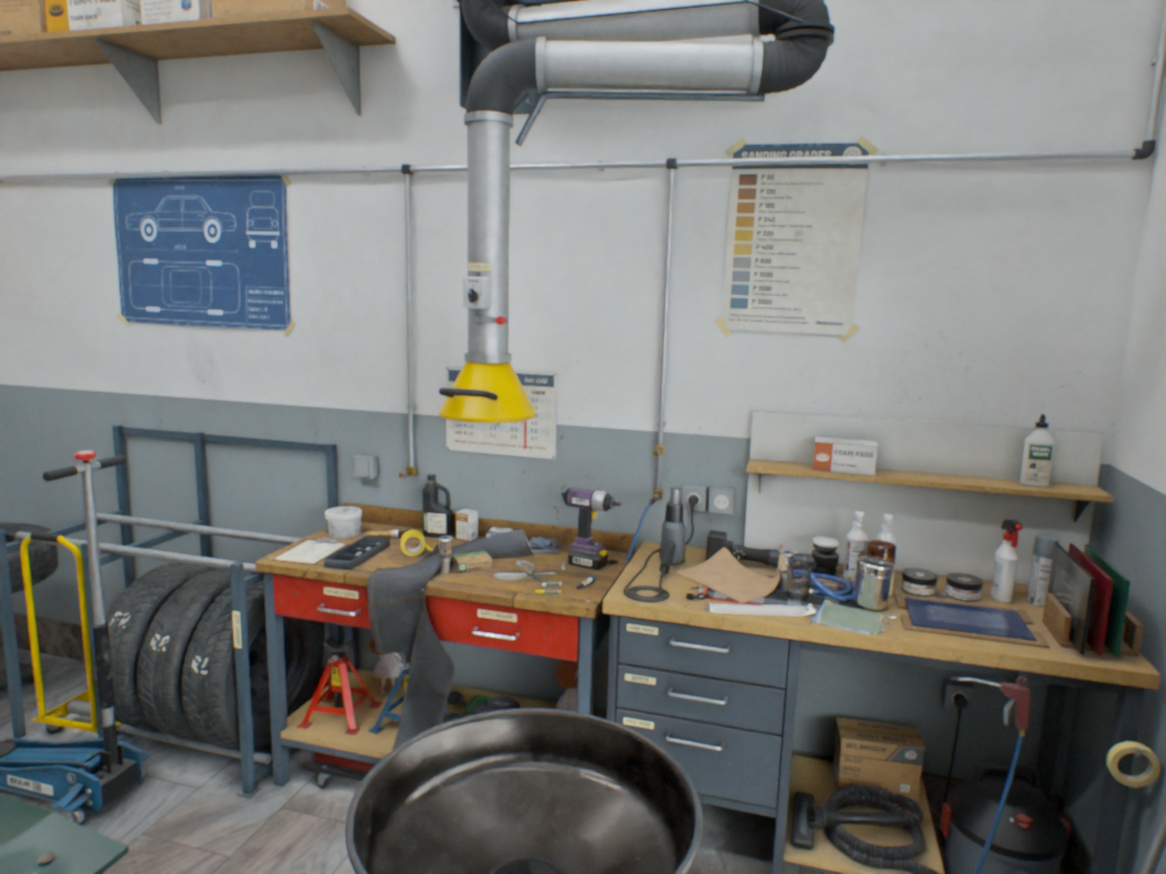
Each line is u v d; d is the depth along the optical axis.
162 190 3.130
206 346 3.195
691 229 2.584
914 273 2.418
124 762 2.700
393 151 2.832
